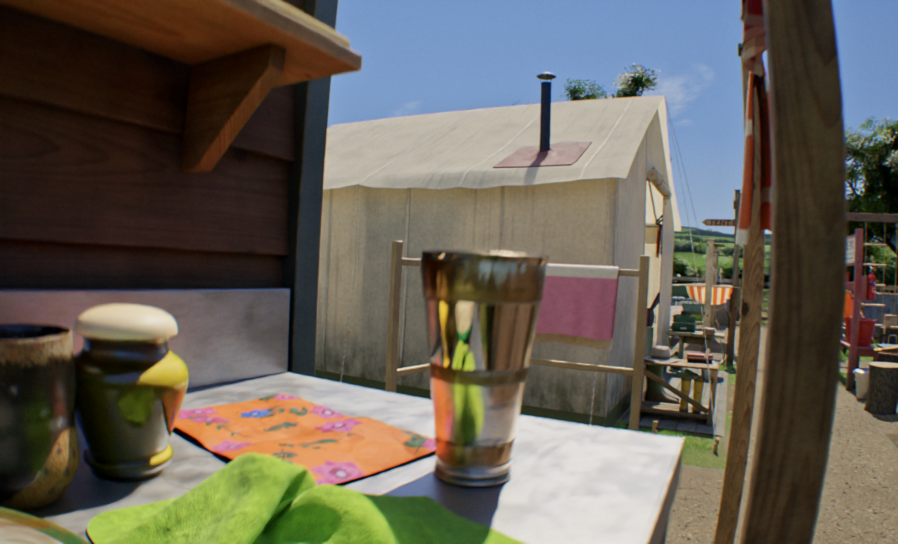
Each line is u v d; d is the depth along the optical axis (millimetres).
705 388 4993
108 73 499
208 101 562
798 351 478
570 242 3582
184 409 496
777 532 475
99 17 438
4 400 236
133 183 539
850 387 4778
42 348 255
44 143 451
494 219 3847
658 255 6154
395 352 1671
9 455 237
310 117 746
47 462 253
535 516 321
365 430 455
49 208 456
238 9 444
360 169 4702
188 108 579
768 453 486
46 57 438
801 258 480
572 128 4674
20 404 242
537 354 3668
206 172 626
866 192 20412
